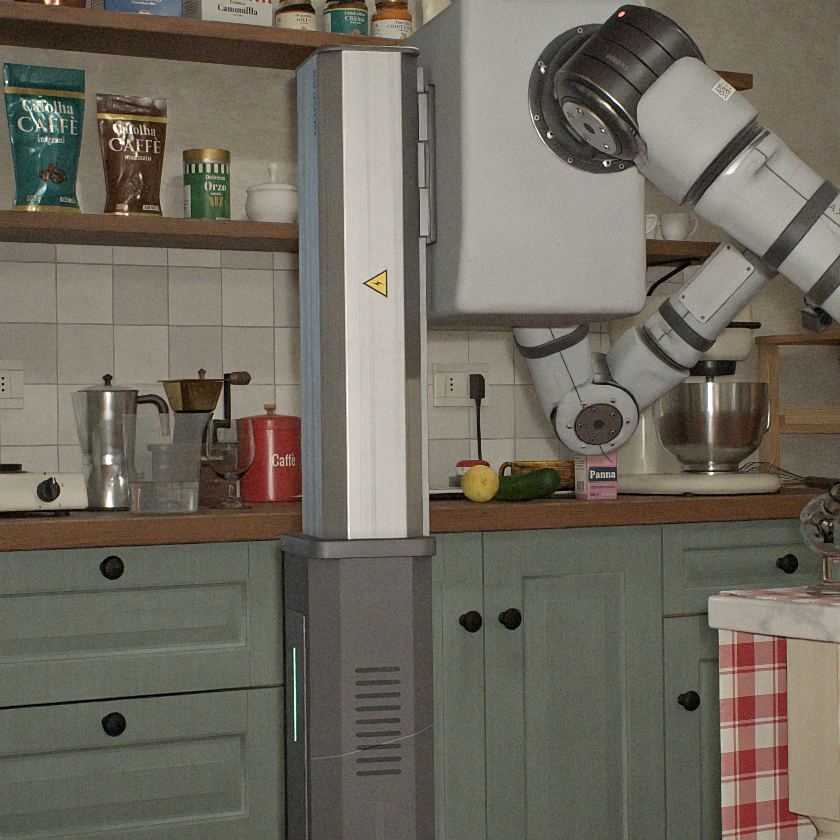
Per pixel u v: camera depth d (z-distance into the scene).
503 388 3.920
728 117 1.654
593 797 3.409
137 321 3.544
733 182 1.660
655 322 2.271
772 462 4.186
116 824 2.991
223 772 3.071
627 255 1.806
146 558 3.011
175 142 3.597
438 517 3.215
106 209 3.460
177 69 3.600
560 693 3.378
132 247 3.541
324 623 1.808
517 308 1.807
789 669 1.937
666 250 3.858
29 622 2.921
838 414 4.058
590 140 1.723
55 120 3.384
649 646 3.469
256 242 3.502
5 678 2.901
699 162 1.654
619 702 3.446
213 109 3.634
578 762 3.395
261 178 3.680
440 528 3.217
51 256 3.466
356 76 1.821
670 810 3.488
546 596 3.368
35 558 2.925
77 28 3.302
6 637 2.903
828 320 2.241
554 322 1.970
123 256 3.532
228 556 3.077
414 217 1.846
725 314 2.246
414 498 1.840
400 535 1.827
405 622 1.813
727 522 3.556
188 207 3.514
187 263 3.592
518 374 3.938
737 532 3.567
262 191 3.555
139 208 3.463
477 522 3.251
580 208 1.786
